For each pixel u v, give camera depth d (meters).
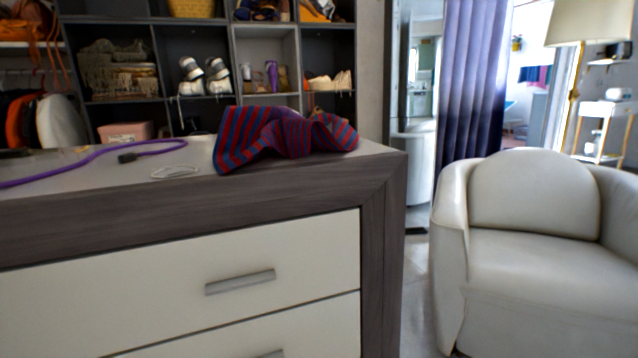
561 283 0.924
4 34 1.238
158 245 0.397
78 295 0.382
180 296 0.426
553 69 3.101
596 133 3.266
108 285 0.390
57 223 0.343
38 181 0.410
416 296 1.549
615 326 0.866
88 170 0.457
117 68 1.376
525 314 0.959
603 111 2.847
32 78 1.601
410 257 1.893
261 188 0.410
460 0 1.875
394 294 0.543
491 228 1.415
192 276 0.423
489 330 1.053
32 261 0.353
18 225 0.332
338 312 0.526
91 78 1.320
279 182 0.416
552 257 1.063
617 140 3.422
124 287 0.397
